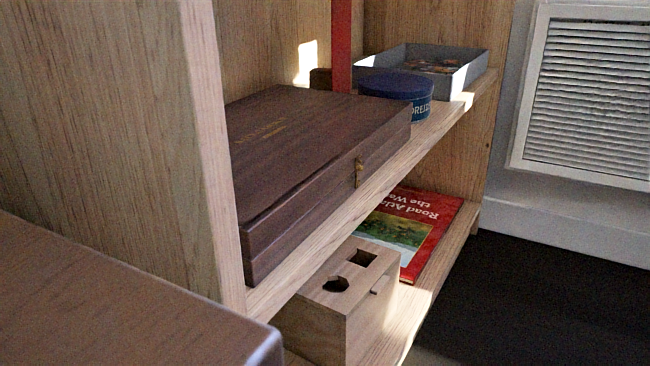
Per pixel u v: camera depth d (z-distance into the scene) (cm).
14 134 29.6
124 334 14.9
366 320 63.2
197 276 25.6
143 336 14.8
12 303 16.3
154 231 25.9
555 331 82.0
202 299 16.5
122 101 22.6
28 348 14.4
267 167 38.9
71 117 25.5
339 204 42.2
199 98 20.4
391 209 101.4
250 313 30.0
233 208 24.4
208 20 19.9
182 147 21.8
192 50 19.5
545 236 105.4
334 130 46.8
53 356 14.1
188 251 25.1
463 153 103.3
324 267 65.5
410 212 100.1
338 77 68.5
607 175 89.4
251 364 13.9
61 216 30.9
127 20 20.2
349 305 58.4
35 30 23.8
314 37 86.1
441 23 94.3
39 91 26.0
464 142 102.1
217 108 21.6
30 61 25.2
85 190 27.9
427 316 85.8
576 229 101.2
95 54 22.2
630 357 76.6
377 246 70.1
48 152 28.3
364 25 102.7
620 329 82.3
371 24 101.8
